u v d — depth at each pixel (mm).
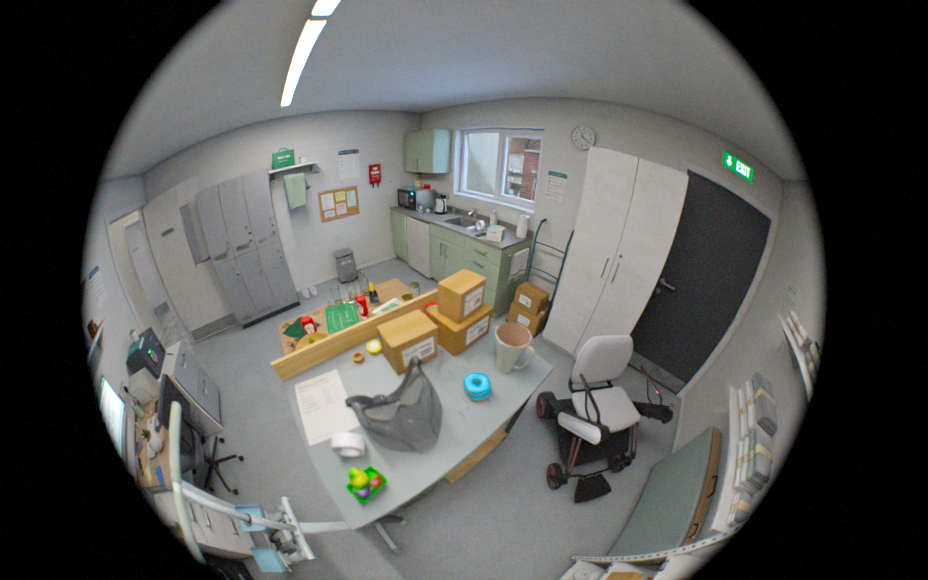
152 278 1586
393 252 3819
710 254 1026
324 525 517
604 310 1621
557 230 2157
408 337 826
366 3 317
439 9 433
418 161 2898
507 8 392
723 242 890
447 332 937
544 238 2309
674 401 1435
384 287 1717
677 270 1325
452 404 778
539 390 1786
